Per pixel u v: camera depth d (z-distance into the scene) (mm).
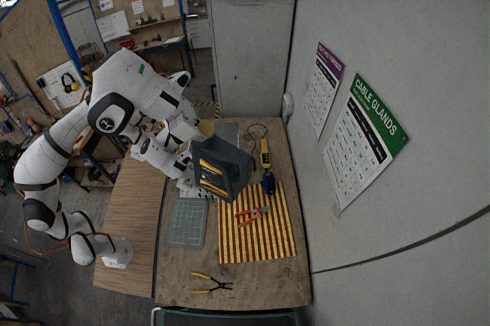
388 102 255
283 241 714
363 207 348
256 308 558
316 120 608
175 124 373
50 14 510
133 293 698
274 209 800
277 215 783
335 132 471
